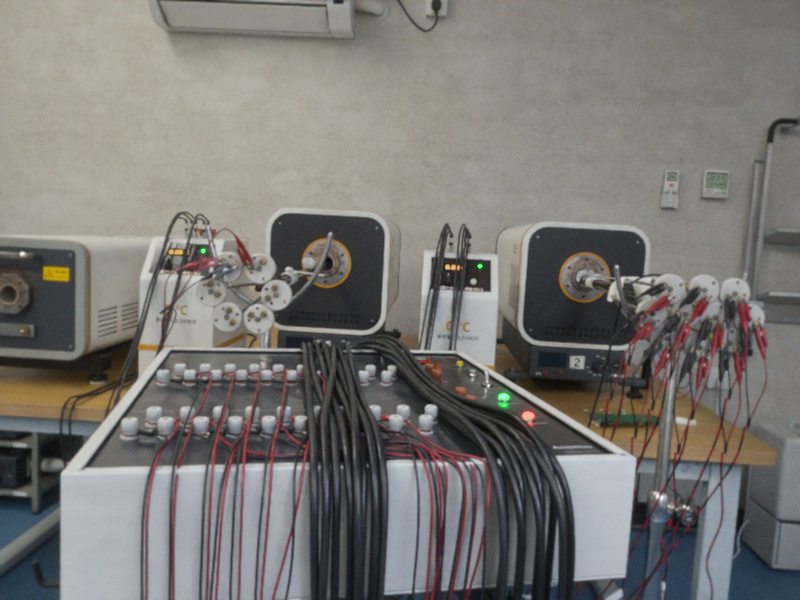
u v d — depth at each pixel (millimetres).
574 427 638
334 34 2568
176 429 541
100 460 491
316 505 469
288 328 1710
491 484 523
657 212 2640
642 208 2641
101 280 1546
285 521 488
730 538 1376
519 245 1740
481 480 507
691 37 2568
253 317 936
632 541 2566
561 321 1679
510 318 1850
